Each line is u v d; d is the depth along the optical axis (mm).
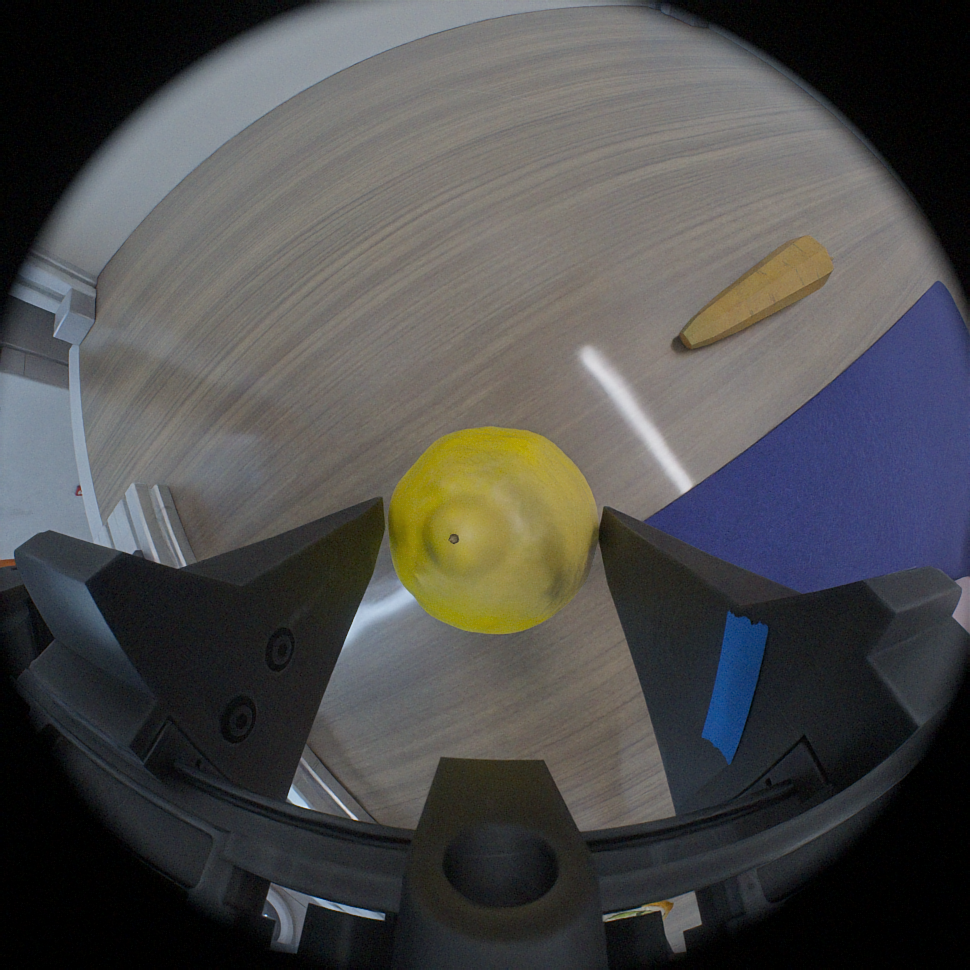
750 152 153
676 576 62
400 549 89
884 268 140
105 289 201
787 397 148
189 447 176
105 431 188
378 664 160
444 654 158
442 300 165
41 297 143
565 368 159
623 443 155
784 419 148
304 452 168
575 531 88
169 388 180
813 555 140
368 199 173
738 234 153
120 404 186
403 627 160
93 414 191
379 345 167
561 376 159
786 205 150
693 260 155
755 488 145
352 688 161
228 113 168
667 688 61
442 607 88
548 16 176
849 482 139
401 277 168
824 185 146
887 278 140
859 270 143
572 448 157
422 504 84
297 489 167
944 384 129
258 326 175
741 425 150
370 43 172
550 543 82
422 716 157
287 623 56
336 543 73
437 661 158
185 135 158
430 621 159
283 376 171
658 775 145
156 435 180
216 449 174
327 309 171
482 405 161
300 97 191
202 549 172
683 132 158
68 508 444
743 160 154
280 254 177
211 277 182
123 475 183
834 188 145
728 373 151
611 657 151
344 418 167
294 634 58
